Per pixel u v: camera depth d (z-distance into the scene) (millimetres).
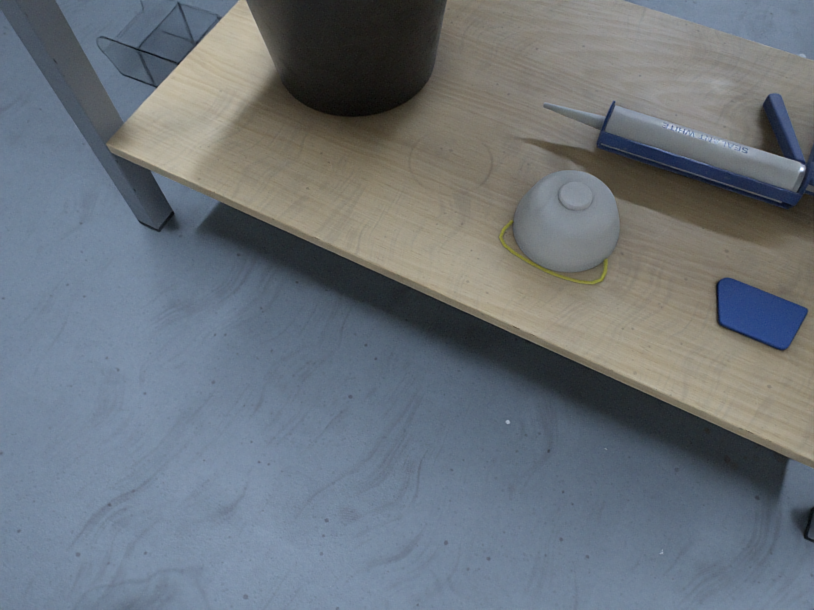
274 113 865
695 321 720
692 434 868
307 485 847
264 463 860
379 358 924
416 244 770
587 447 863
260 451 868
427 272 753
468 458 859
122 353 934
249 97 879
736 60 894
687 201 791
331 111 852
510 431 874
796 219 777
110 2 1266
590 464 853
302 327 948
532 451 862
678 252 760
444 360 921
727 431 869
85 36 1225
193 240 1018
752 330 707
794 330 707
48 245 1018
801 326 715
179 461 863
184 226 1030
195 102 876
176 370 921
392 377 911
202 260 1001
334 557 807
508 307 731
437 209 792
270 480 850
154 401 901
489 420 881
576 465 852
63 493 847
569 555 803
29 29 700
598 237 720
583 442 866
